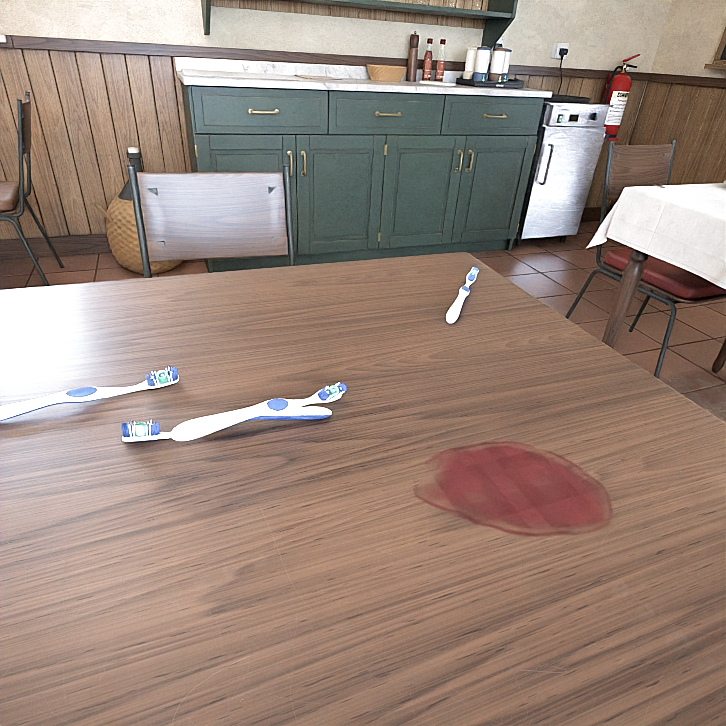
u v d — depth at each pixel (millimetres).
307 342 623
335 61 2765
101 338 604
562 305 2592
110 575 341
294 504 402
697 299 1684
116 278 2574
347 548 369
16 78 2348
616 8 3195
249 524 383
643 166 1949
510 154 2899
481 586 349
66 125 2506
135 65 2481
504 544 380
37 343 587
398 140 2624
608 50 3321
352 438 474
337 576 349
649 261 1841
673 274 1738
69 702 275
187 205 1131
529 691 293
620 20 3245
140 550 359
